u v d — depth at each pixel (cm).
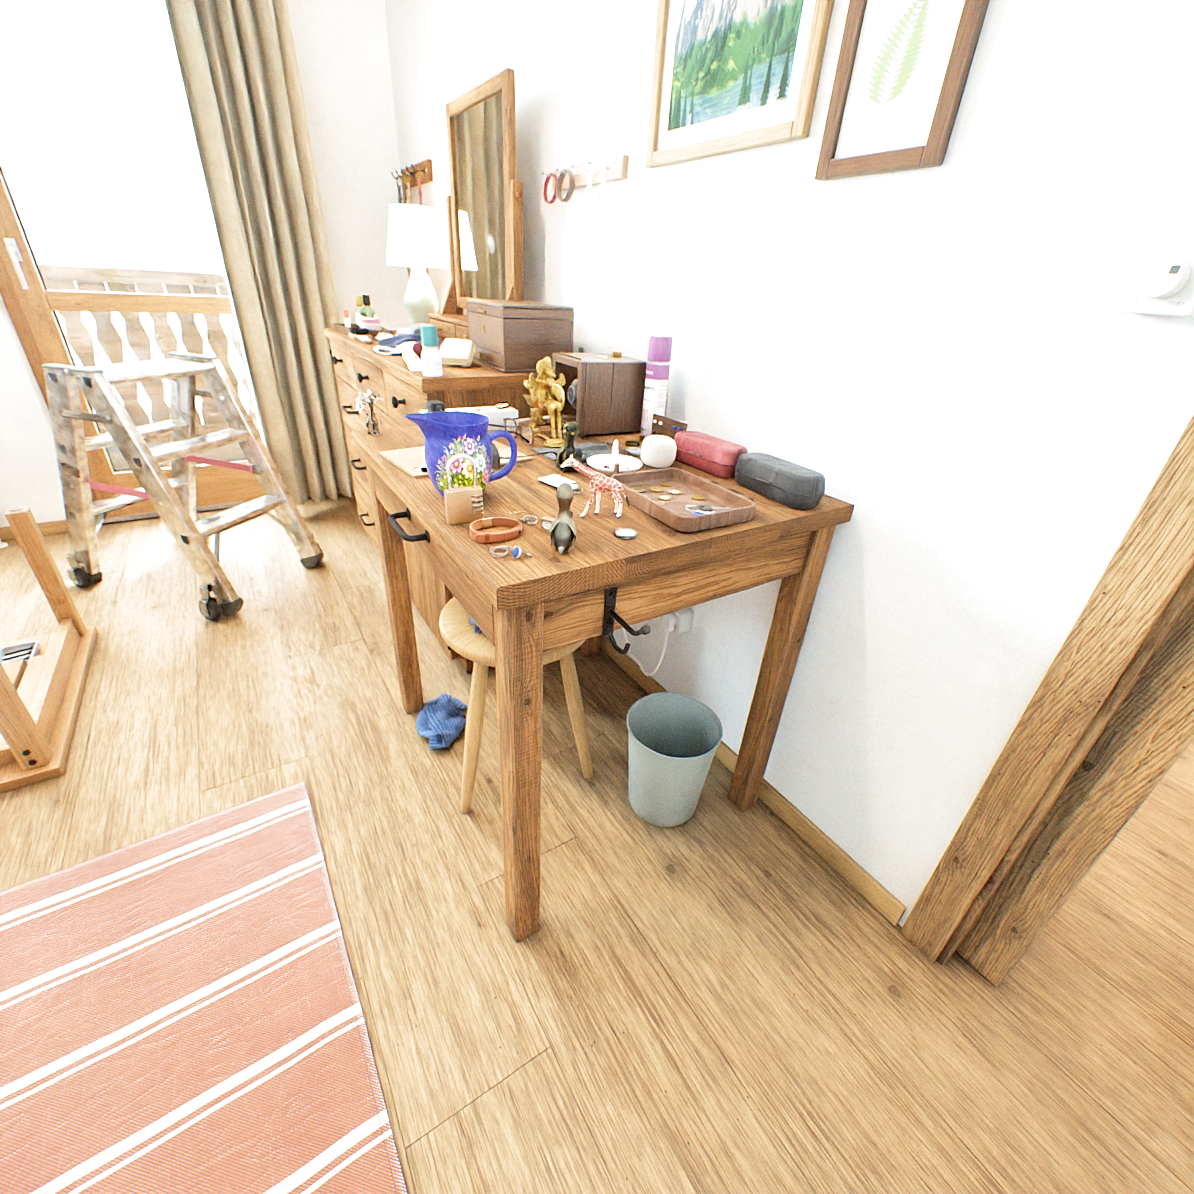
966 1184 76.7
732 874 115.7
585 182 137.0
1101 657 70.8
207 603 183.0
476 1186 74.0
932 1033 92.4
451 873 112.6
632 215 127.8
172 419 208.4
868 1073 87.2
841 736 110.1
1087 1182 77.6
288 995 91.6
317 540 246.2
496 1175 75.1
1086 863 82.1
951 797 93.4
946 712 90.9
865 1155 78.8
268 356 235.1
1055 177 65.5
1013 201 69.2
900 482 89.0
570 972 97.6
